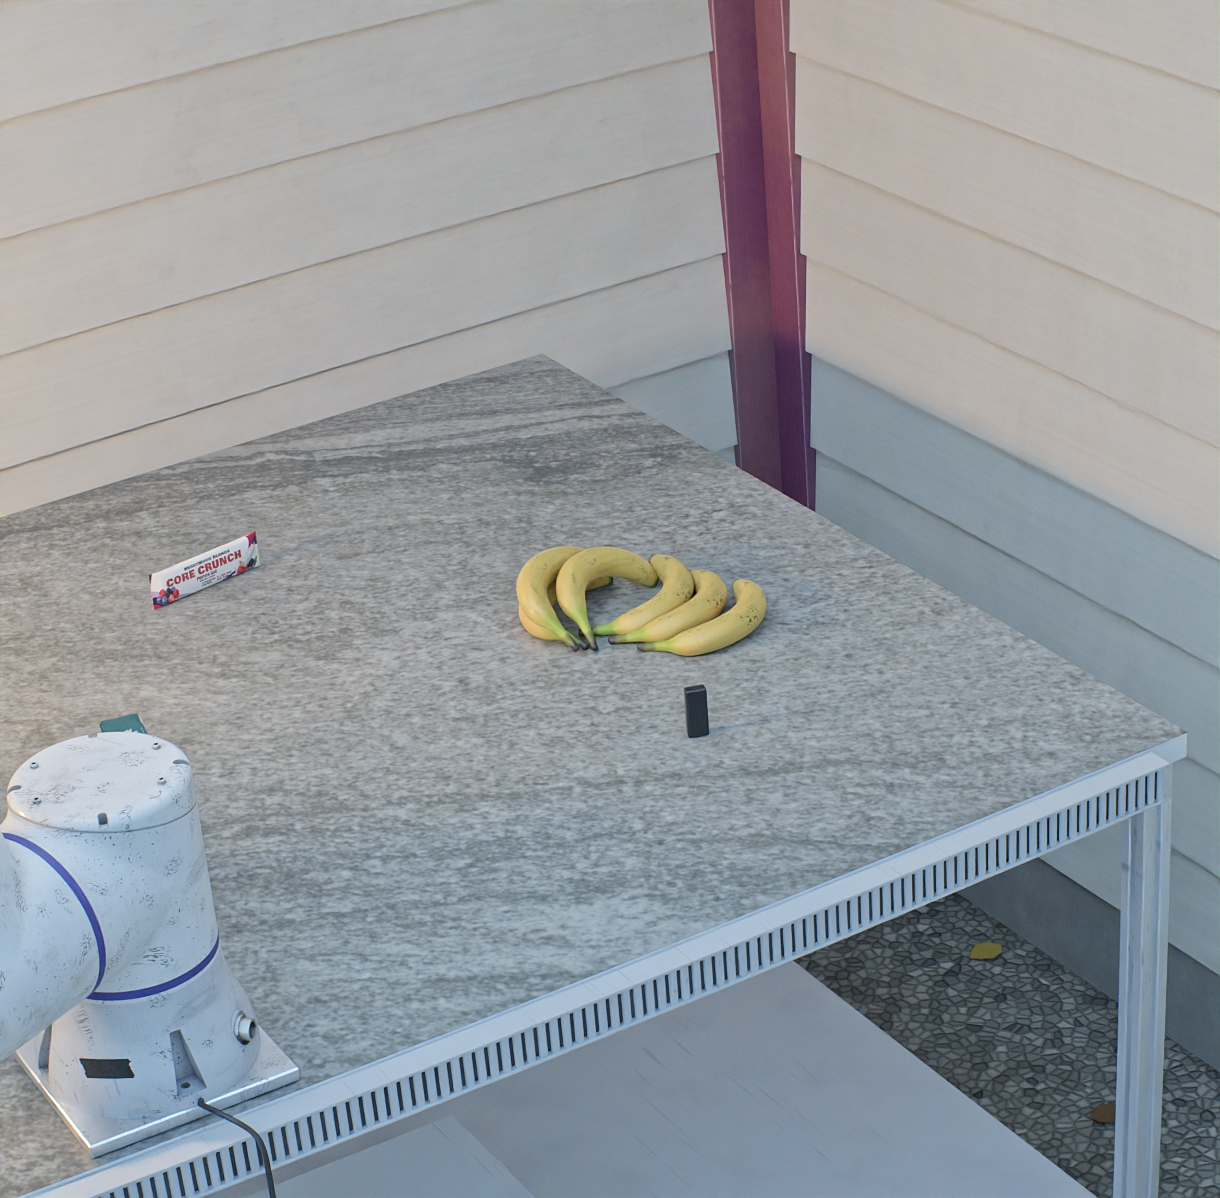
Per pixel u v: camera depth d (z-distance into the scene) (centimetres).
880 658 321.1
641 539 350.9
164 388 388.8
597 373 425.0
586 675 322.4
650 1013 272.9
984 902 437.8
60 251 374.3
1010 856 290.6
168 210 380.7
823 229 420.5
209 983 255.5
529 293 414.1
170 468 378.9
